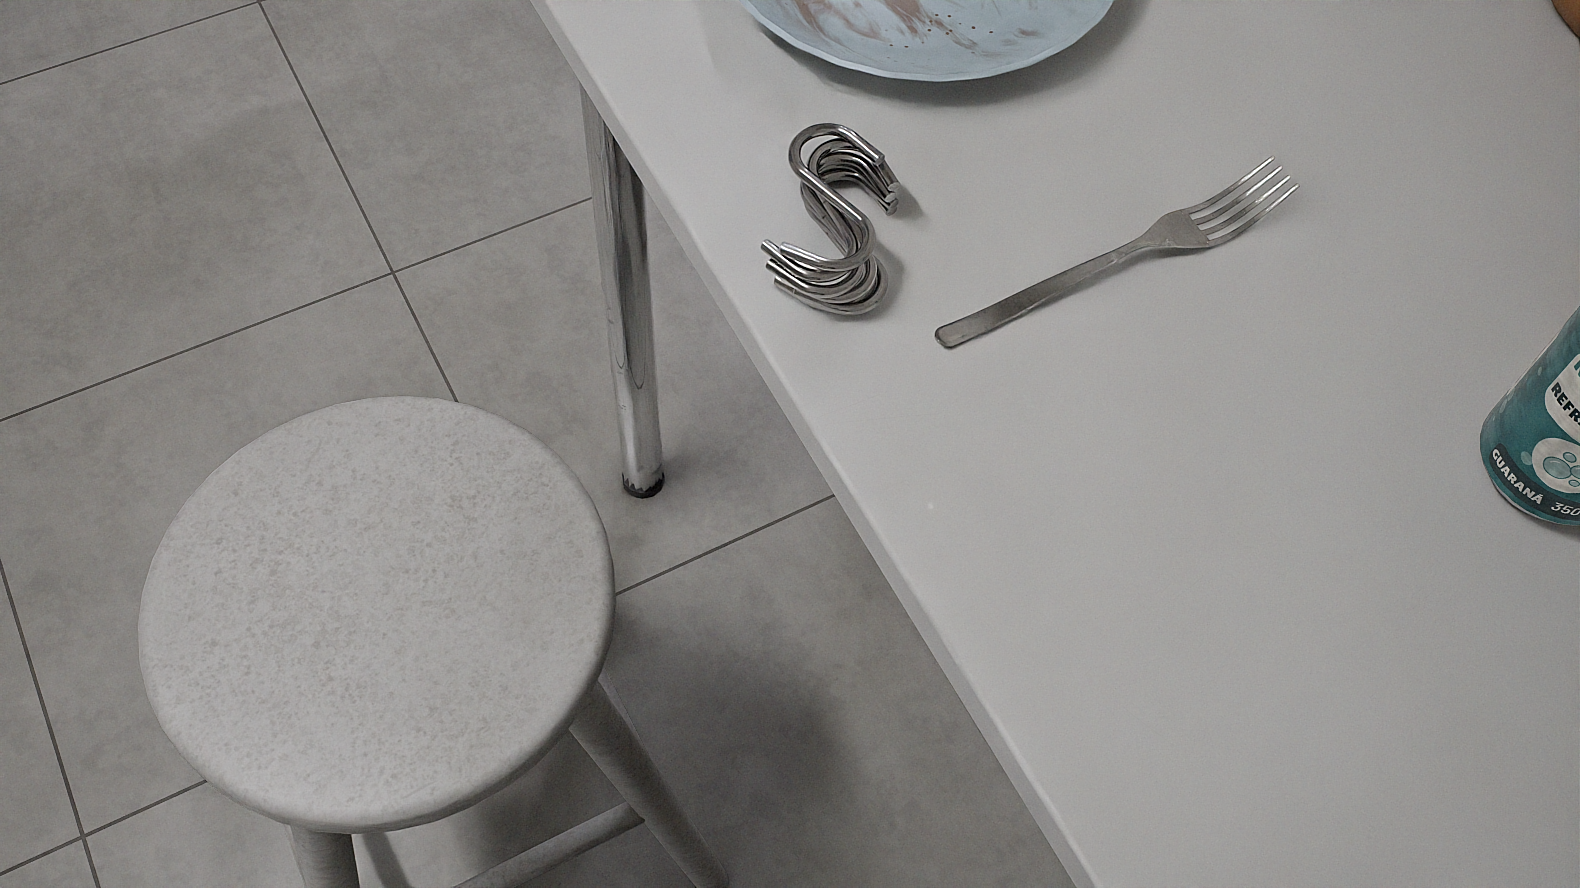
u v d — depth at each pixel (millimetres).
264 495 967
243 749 881
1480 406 684
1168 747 597
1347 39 799
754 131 752
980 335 694
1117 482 658
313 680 906
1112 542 643
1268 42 796
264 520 958
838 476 658
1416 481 663
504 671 912
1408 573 640
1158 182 745
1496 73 790
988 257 717
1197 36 796
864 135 753
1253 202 729
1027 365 687
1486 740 604
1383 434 675
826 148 710
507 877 1104
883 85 771
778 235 719
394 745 887
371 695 903
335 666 912
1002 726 600
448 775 878
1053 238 724
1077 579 633
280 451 982
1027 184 741
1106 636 620
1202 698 608
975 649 615
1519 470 634
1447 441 674
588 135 1043
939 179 740
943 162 746
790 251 672
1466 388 689
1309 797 589
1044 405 676
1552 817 588
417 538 957
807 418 669
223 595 931
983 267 714
